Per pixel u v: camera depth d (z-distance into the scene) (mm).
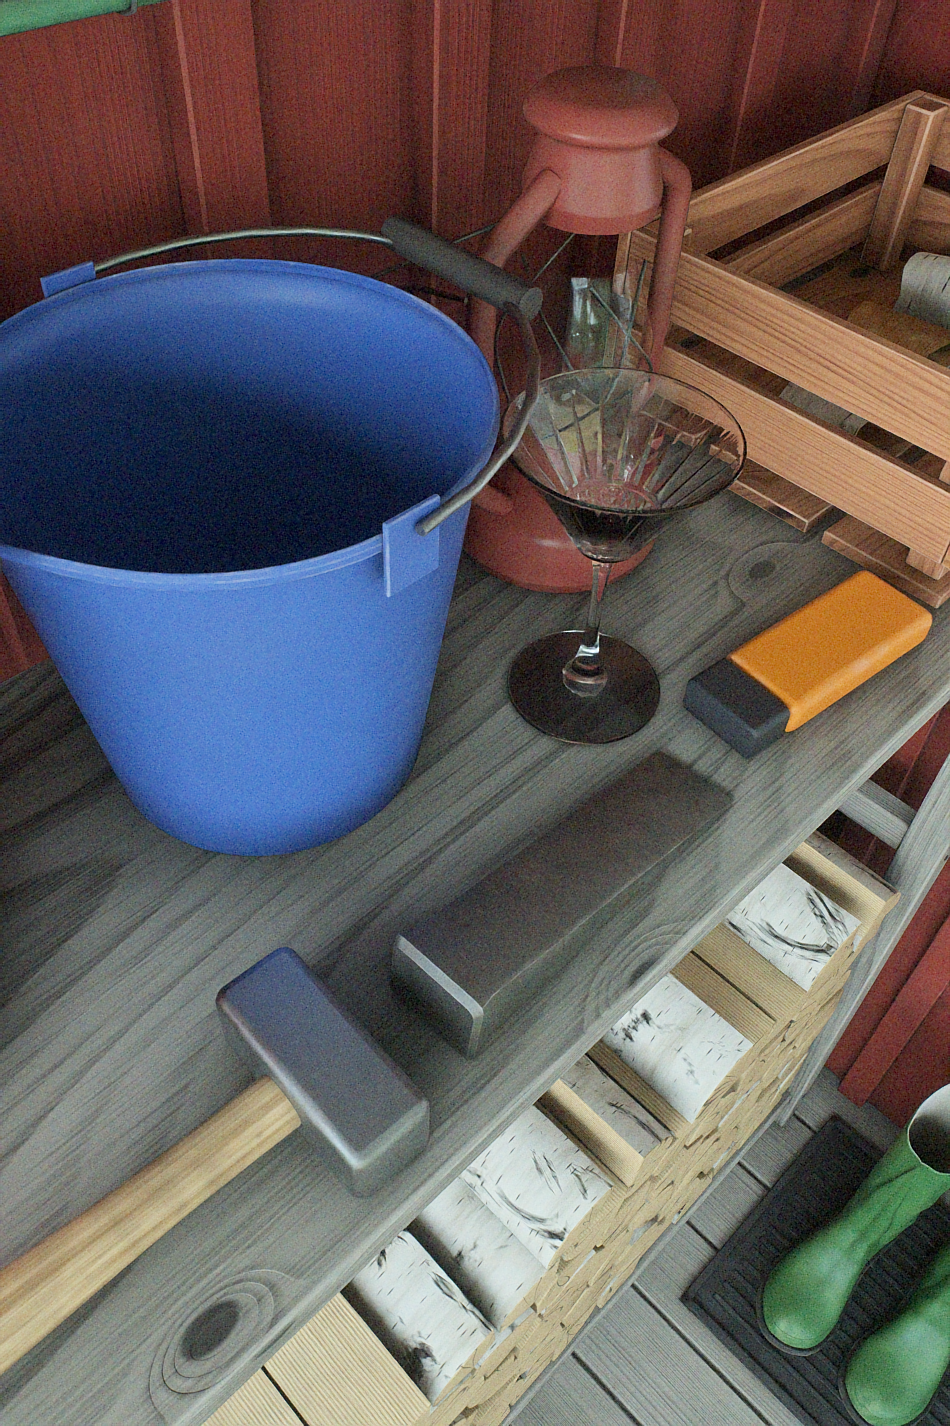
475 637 676
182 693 452
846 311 927
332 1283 441
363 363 554
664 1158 1158
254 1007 470
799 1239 1673
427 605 479
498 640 675
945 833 1222
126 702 470
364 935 540
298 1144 473
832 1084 1838
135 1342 422
